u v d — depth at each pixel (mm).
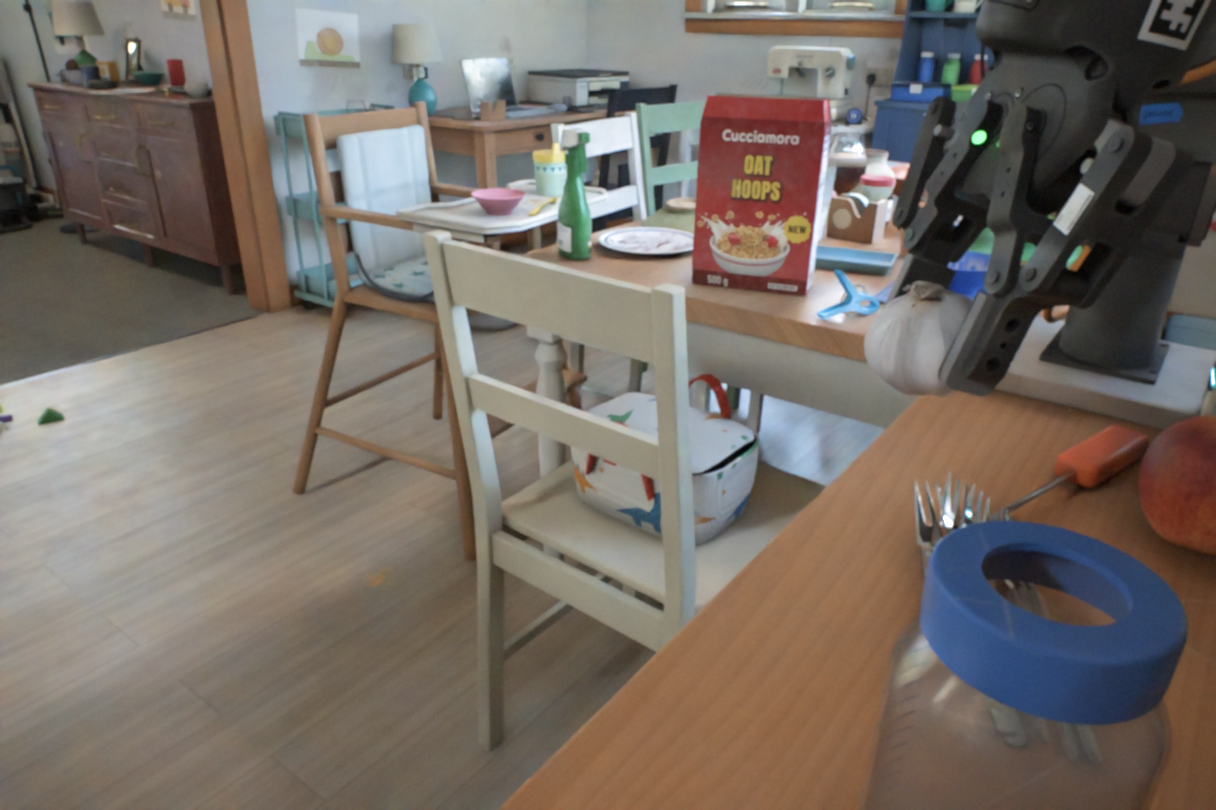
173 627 1725
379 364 3041
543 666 1634
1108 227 275
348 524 2083
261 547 1989
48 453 2394
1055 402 600
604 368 3037
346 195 1907
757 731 322
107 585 1847
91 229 4800
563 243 1522
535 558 1230
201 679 1591
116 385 2837
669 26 4364
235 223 3452
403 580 1879
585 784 298
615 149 2362
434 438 2513
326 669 1621
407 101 3834
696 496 1170
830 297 1333
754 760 309
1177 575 415
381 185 1978
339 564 1931
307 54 3383
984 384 329
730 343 1358
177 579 1872
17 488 2216
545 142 3798
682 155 4014
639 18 4452
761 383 1348
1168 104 550
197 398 2751
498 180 4425
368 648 1676
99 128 3906
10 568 1897
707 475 1157
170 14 4030
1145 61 280
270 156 3371
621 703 334
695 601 1107
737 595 397
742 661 357
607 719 326
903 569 418
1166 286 585
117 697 1544
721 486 1183
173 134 3528
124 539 2010
